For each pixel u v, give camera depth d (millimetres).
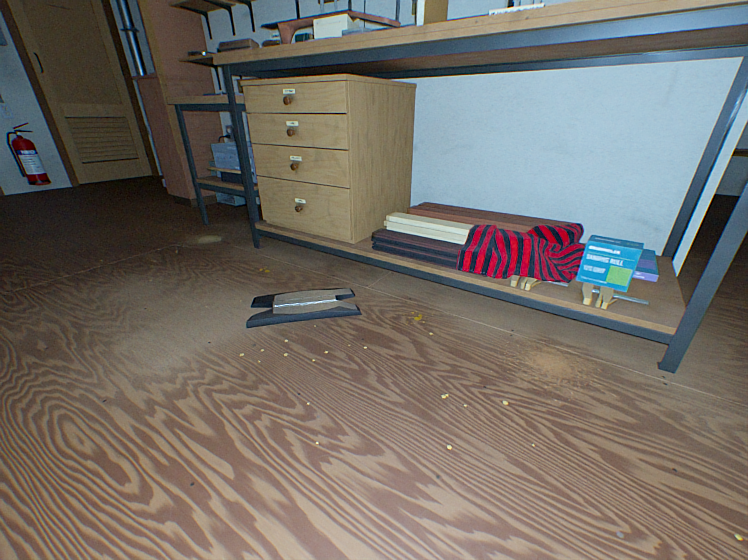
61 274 1587
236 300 1367
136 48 3508
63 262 1713
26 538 609
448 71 1604
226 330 1179
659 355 1059
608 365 1017
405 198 1850
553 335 1153
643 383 950
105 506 656
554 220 1533
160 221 2357
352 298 1382
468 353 1066
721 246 827
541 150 1550
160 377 971
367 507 651
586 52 1204
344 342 1117
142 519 634
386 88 1467
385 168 1614
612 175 1441
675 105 1264
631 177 1409
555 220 1533
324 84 1303
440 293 1420
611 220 1502
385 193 1669
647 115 1314
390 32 1043
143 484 693
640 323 987
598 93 1369
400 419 837
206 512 644
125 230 2176
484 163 1706
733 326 1203
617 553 586
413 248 1364
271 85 1448
